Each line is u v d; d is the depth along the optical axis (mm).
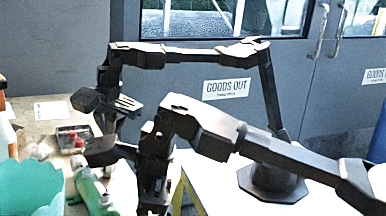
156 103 1893
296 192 1073
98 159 538
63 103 1337
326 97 2485
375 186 482
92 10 1444
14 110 1249
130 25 1672
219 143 470
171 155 550
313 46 2247
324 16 2105
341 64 2427
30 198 783
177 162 595
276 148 492
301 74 2292
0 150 808
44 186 771
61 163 981
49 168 754
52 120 1208
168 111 497
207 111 509
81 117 1251
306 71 2302
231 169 1172
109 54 798
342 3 2221
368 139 2909
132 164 1970
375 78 2648
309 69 2308
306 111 2447
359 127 2794
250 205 1009
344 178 467
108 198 739
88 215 805
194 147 495
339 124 2666
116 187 908
